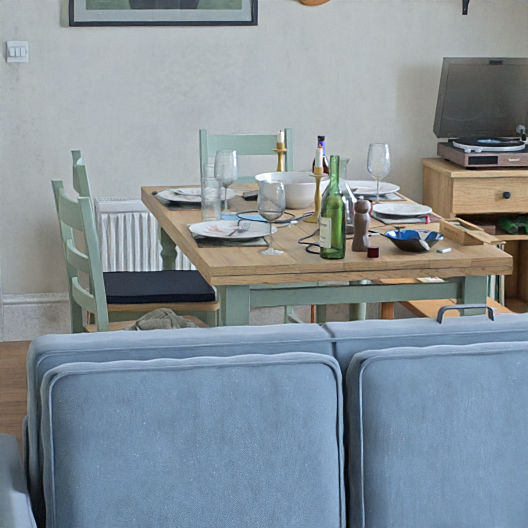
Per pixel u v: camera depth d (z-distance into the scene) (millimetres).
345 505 3065
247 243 4560
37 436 3035
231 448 2973
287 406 2986
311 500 3009
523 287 6694
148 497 2930
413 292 4499
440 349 3087
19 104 6151
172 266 5558
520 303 6676
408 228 4861
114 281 5248
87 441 2905
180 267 6332
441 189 6344
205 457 2962
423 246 4409
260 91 6372
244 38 6306
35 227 6278
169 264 5553
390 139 6551
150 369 2939
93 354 3024
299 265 4316
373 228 4851
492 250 4544
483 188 6239
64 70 6163
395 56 6474
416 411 3044
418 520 3059
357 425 3046
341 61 6424
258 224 4753
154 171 6343
